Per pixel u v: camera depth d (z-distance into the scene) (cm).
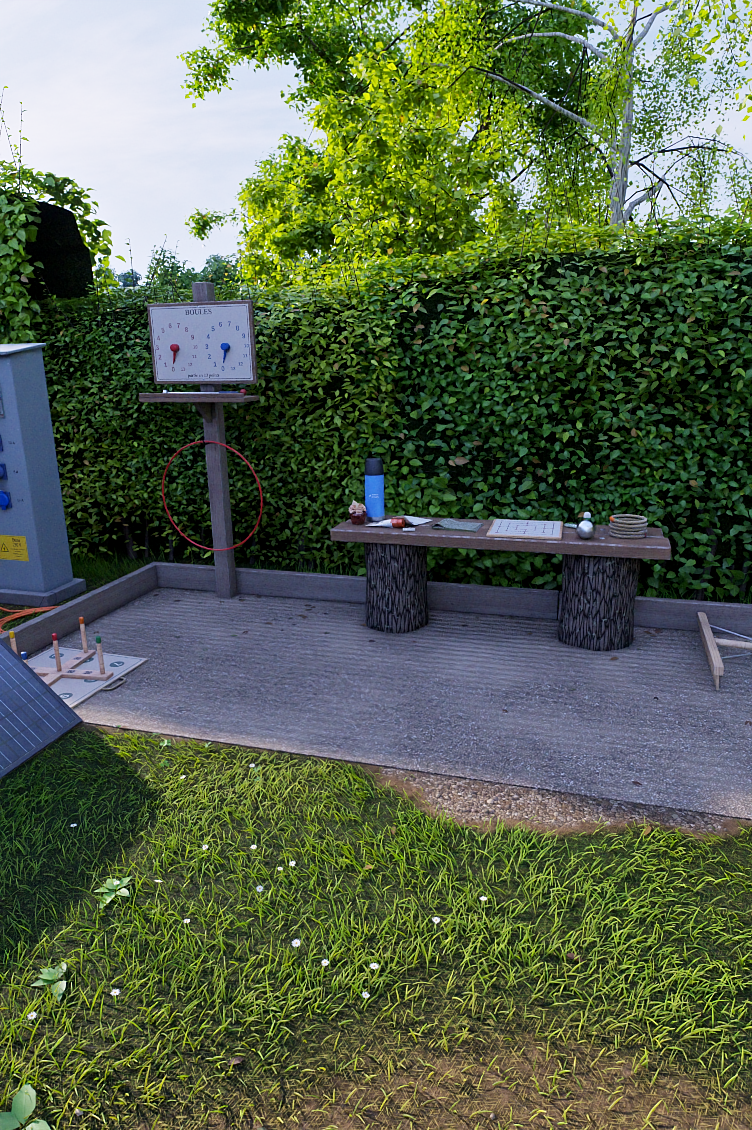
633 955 142.4
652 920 152.3
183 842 179.3
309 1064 122.9
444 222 645.7
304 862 171.5
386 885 163.7
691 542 332.7
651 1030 127.9
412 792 197.8
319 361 344.3
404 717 237.3
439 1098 116.8
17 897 162.1
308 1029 129.3
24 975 141.6
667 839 177.2
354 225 609.1
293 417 358.7
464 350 335.2
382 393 352.9
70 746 224.3
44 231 440.3
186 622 324.6
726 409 308.7
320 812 190.0
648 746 217.5
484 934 149.5
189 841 179.6
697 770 204.8
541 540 278.9
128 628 318.8
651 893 159.8
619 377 321.0
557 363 311.8
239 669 275.5
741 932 148.6
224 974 139.9
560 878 164.8
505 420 331.1
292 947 147.1
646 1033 127.4
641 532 277.8
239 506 381.2
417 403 357.3
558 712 238.7
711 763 208.1
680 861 169.5
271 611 336.4
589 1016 130.8
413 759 212.9
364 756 215.0
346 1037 127.6
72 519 423.6
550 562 369.8
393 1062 123.0
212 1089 119.1
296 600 350.6
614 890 159.2
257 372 352.0
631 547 269.6
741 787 196.6
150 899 160.8
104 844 176.8
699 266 298.9
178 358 326.4
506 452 337.7
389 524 301.8
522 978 137.2
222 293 380.5
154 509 411.0
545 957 143.6
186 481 390.8
